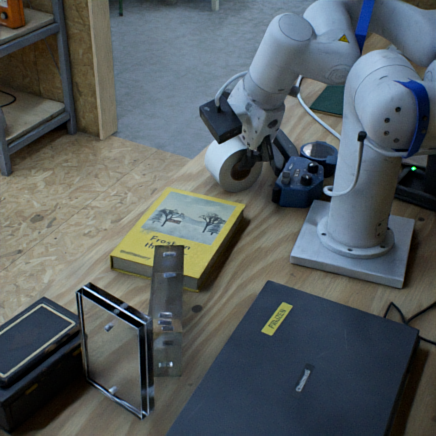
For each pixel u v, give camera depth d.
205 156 1.288
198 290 1.050
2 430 0.838
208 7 4.621
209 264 1.082
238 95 1.161
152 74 3.686
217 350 0.951
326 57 1.024
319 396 0.852
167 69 3.748
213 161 1.262
